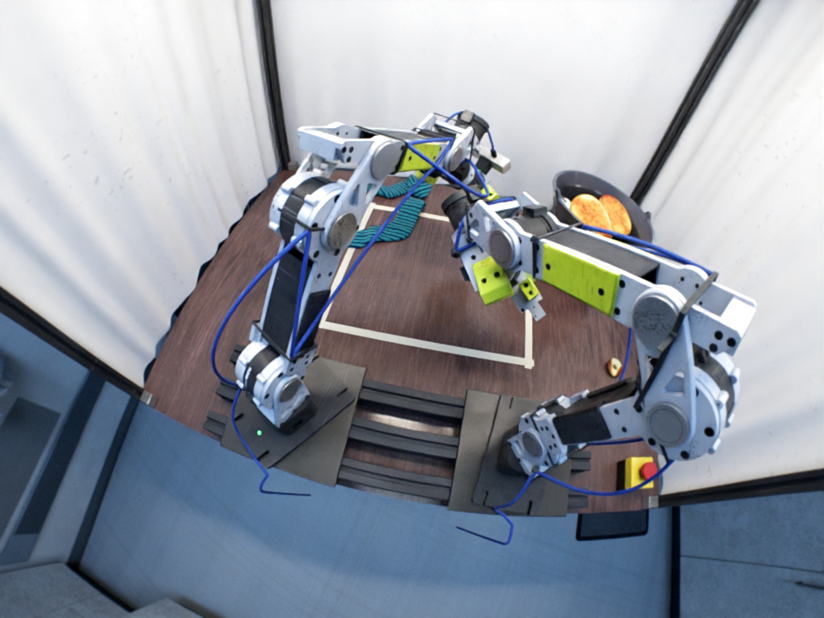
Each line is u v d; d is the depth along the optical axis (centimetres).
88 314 38.8
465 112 47.0
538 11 48.3
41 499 61.0
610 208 70.7
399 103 78.5
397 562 102.6
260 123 80.8
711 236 49.7
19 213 22.3
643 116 61.8
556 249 25.4
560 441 32.5
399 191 94.1
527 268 30.6
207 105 54.5
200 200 66.3
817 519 41.4
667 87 51.9
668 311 15.9
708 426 14.5
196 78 47.4
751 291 37.4
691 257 56.7
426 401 56.9
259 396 36.9
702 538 80.4
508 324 71.5
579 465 49.9
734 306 14.1
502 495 45.6
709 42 38.0
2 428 50.8
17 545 48.5
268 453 47.6
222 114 62.6
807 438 21.9
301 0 53.2
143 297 53.0
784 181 29.0
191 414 53.2
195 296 69.2
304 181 29.2
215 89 55.6
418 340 67.6
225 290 70.9
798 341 26.5
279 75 73.9
